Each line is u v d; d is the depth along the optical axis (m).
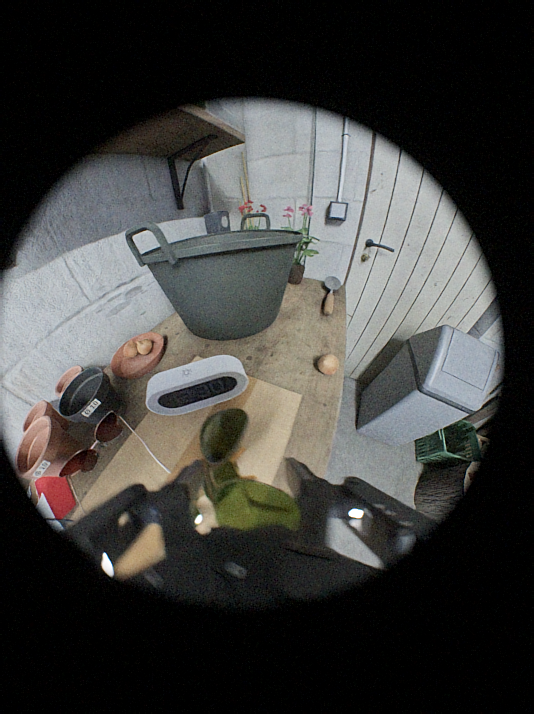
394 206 0.373
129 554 0.091
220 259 0.199
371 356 0.945
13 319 0.127
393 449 0.744
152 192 0.265
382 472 0.669
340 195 0.412
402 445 0.744
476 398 0.287
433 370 0.395
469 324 0.421
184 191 0.335
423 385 0.426
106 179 0.166
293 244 0.242
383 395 0.720
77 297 0.231
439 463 0.534
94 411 0.169
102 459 0.179
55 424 0.140
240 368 0.212
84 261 0.216
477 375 0.288
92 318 0.274
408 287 0.555
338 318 0.398
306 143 0.321
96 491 0.140
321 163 0.361
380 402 0.724
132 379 0.298
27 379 0.166
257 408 0.234
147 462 0.179
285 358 0.309
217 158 0.349
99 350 0.310
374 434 0.785
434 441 0.566
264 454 0.186
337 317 0.402
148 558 0.092
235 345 0.347
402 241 0.447
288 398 0.241
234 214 0.567
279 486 0.160
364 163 0.289
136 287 0.350
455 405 0.348
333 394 0.243
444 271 0.396
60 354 0.225
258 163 0.451
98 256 0.237
